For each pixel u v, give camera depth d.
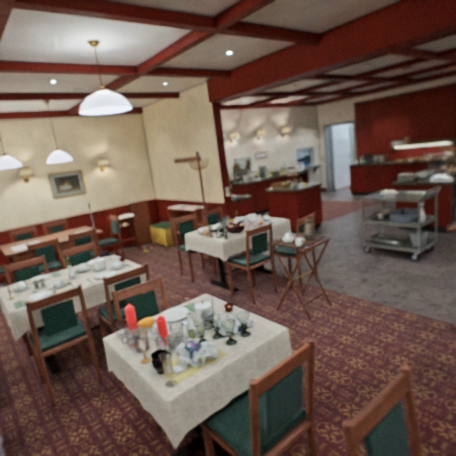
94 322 4.078
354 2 2.965
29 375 3.177
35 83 4.260
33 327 2.574
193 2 2.549
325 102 10.651
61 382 3.010
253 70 4.576
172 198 7.193
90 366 3.193
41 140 6.274
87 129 6.753
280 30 3.365
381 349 2.889
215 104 5.511
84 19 2.596
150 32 3.043
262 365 1.888
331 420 2.237
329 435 2.128
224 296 4.326
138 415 2.502
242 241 4.230
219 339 1.969
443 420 2.128
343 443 2.060
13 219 6.105
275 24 3.260
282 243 3.621
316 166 10.790
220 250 4.082
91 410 2.617
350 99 10.076
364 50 3.397
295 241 3.631
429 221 4.659
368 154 9.983
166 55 3.542
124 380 1.975
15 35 2.725
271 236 4.077
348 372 2.664
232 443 1.600
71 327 2.762
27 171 5.966
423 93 8.569
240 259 4.180
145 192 7.621
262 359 1.883
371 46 3.337
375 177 9.407
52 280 3.426
